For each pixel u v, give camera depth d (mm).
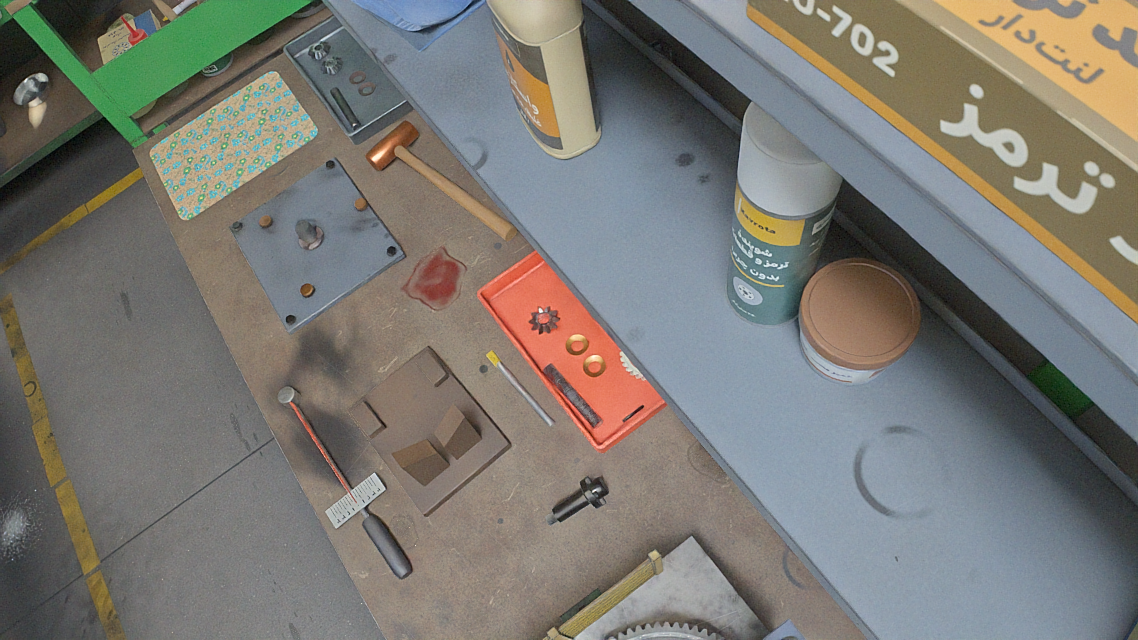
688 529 966
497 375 1098
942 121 241
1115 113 197
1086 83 202
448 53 787
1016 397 549
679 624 775
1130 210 198
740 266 545
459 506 1019
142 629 1870
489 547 989
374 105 1366
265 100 1416
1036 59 208
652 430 1031
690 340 606
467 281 1176
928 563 507
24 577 1974
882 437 551
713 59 317
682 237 649
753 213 478
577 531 984
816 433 559
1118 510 502
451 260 1197
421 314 1160
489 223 1194
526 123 709
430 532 1008
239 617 1856
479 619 949
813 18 263
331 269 1206
